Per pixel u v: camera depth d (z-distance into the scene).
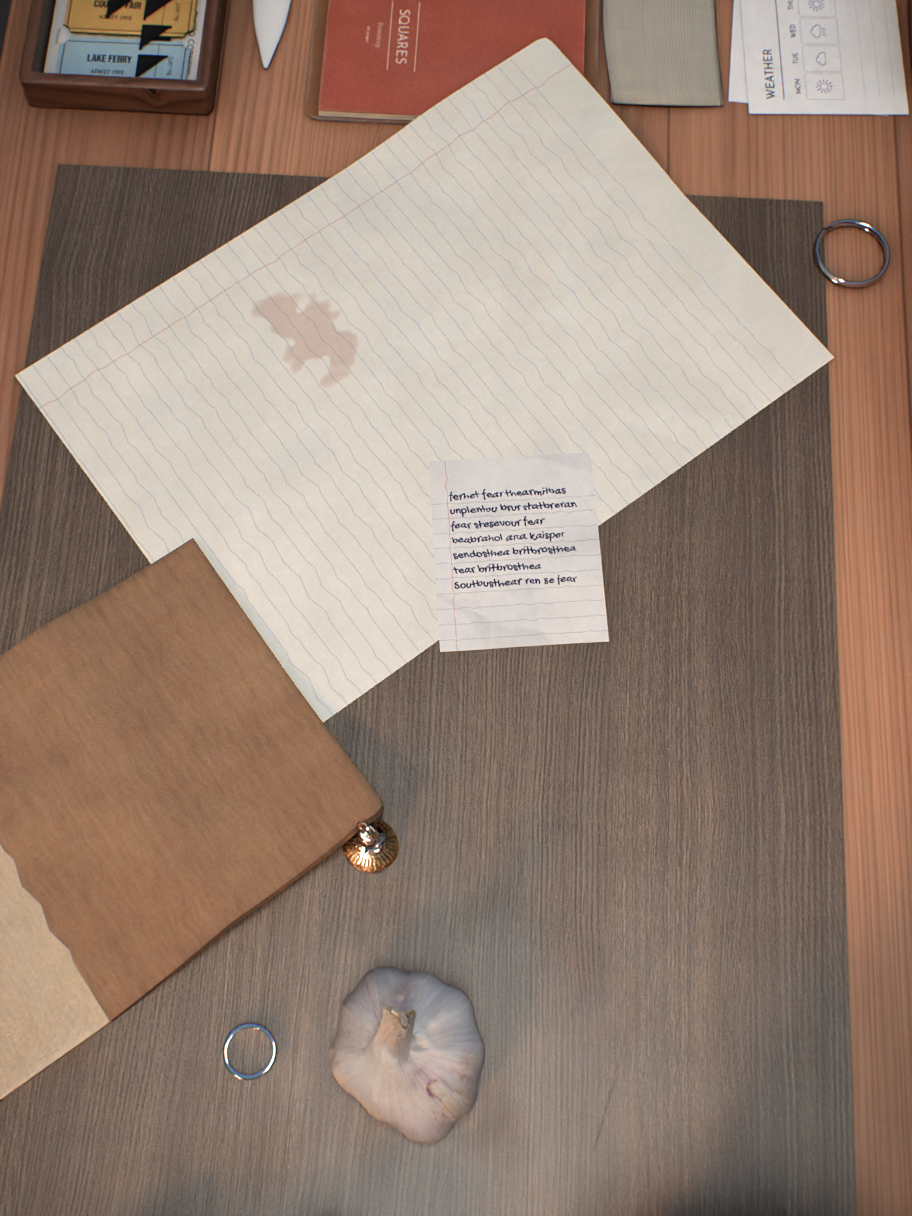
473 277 0.713
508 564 0.666
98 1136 0.587
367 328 0.704
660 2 0.766
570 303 0.709
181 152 0.738
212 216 0.725
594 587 0.663
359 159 0.734
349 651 0.652
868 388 0.698
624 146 0.735
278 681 0.644
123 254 0.717
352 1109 0.591
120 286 0.712
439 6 0.760
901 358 0.703
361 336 0.702
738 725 0.643
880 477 0.683
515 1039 0.600
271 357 0.699
